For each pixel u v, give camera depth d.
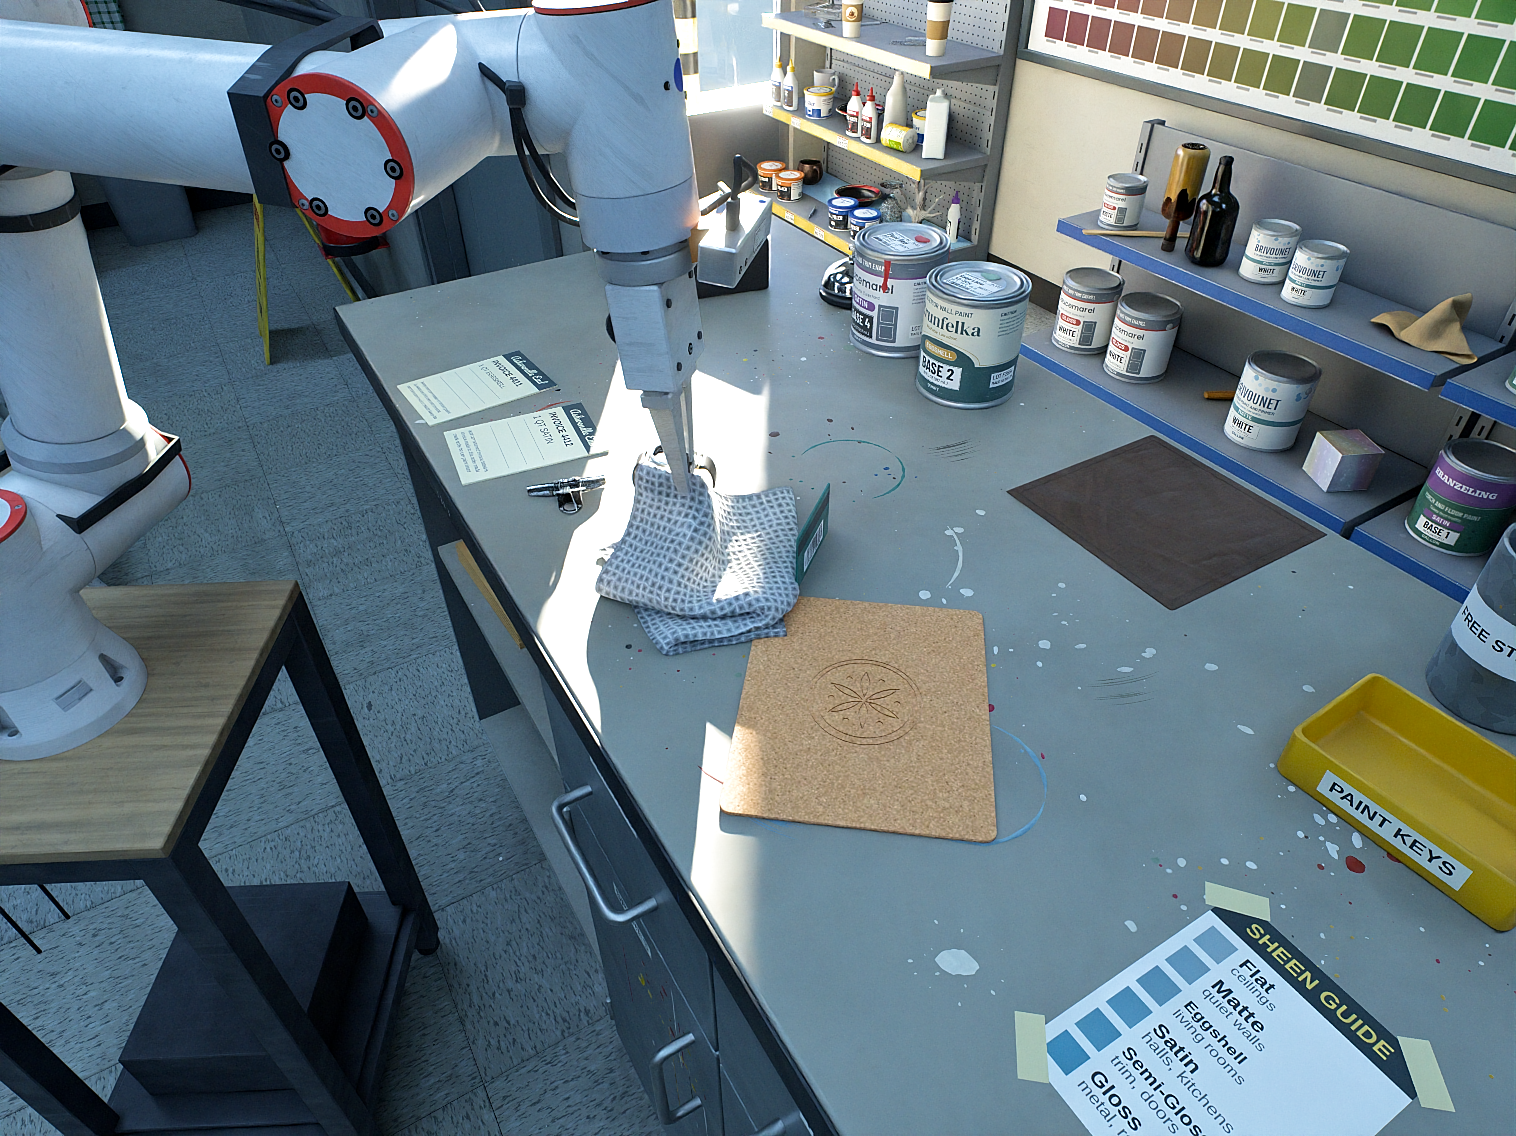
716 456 0.967
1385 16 2.147
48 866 0.824
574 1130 1.333
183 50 0.499
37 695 0.865
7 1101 1.370
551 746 1.196
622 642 0.760
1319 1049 0.512
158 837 0.819
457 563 1.478
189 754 0.889
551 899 1.609
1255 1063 0.507
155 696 0.945
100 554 0.898
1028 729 0.686
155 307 3.448
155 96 0.496
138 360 3.131
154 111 0.498
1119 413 1.024
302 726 1.909
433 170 0.506
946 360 1.008
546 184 1.402
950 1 2.961
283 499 2.516
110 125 0.507
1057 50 2.927
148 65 0.497
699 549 0.764
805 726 0.686
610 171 0.573
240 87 0.476
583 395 1.065
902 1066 0.508
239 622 1.028
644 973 0.937
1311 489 2.262
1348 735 0.674
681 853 0.610
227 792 1.786
